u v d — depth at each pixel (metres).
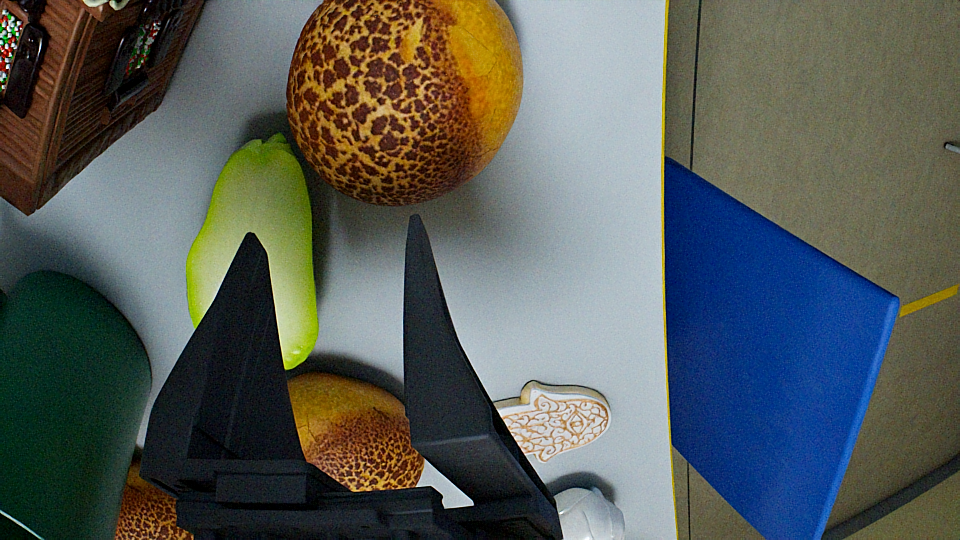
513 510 0.133
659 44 0.302
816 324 0.408
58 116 0.072
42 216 0.120
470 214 0.274
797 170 1.376
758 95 1.236
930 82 1.522
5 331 0.080
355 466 0.214
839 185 1.473
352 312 0.250
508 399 0.324
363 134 0.175
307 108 0.167
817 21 1.248
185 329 0.188
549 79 0.275
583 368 0.350
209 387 0.089
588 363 0.351
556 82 0.277
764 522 0.505
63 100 0.072
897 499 2.530
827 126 1.376
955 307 2.071
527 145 0.280
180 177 0.175
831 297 0.393
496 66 0.210
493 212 0.281
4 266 0.102
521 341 0.317
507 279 0.299
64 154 0.081
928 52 1.476
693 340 0.535
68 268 0.134
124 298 0.161
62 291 0.124
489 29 0.207
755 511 0.513
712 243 0.486
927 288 1.902
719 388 0.517
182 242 0.181
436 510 0.097
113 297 0.156
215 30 0.170
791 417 0.446
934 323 2.028
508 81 0.219
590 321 0.340
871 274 1.692
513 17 0.253
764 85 1.235
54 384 0.092
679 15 1.069
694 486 1.644
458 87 0.194
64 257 0.132
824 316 0.401
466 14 0.198
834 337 0.397
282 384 0.127
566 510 0.347
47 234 0.123
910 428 2.306
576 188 0.304
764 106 1.255
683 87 1.130
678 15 1.067
